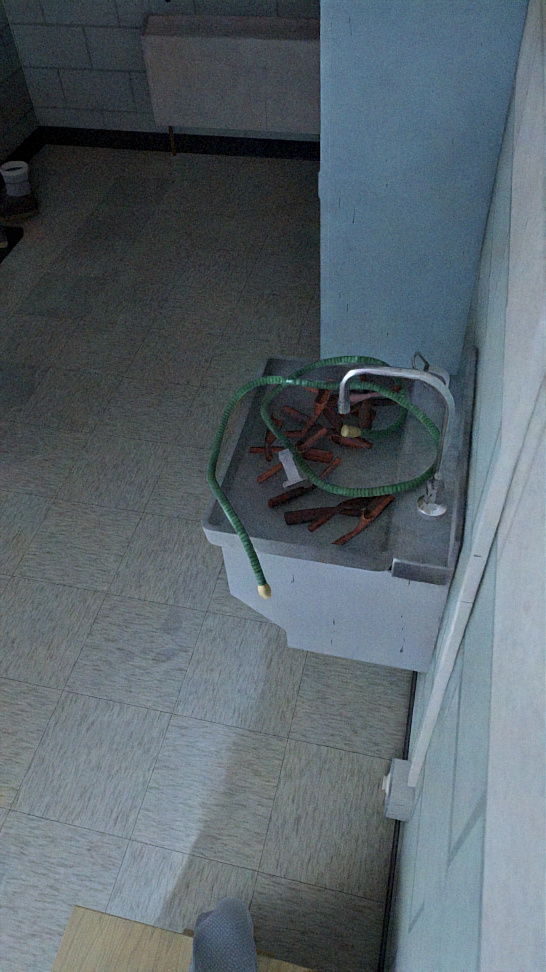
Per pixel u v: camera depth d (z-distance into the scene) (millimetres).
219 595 2038
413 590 1129
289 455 1178
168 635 1961
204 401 2575
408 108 1444
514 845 399
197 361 2724
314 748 1741
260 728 1779
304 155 3751
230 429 2476
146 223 3415
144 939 1106
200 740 1766
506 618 540
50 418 2553
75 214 3502
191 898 1541
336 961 1456
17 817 1667
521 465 572
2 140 3667
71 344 2827
